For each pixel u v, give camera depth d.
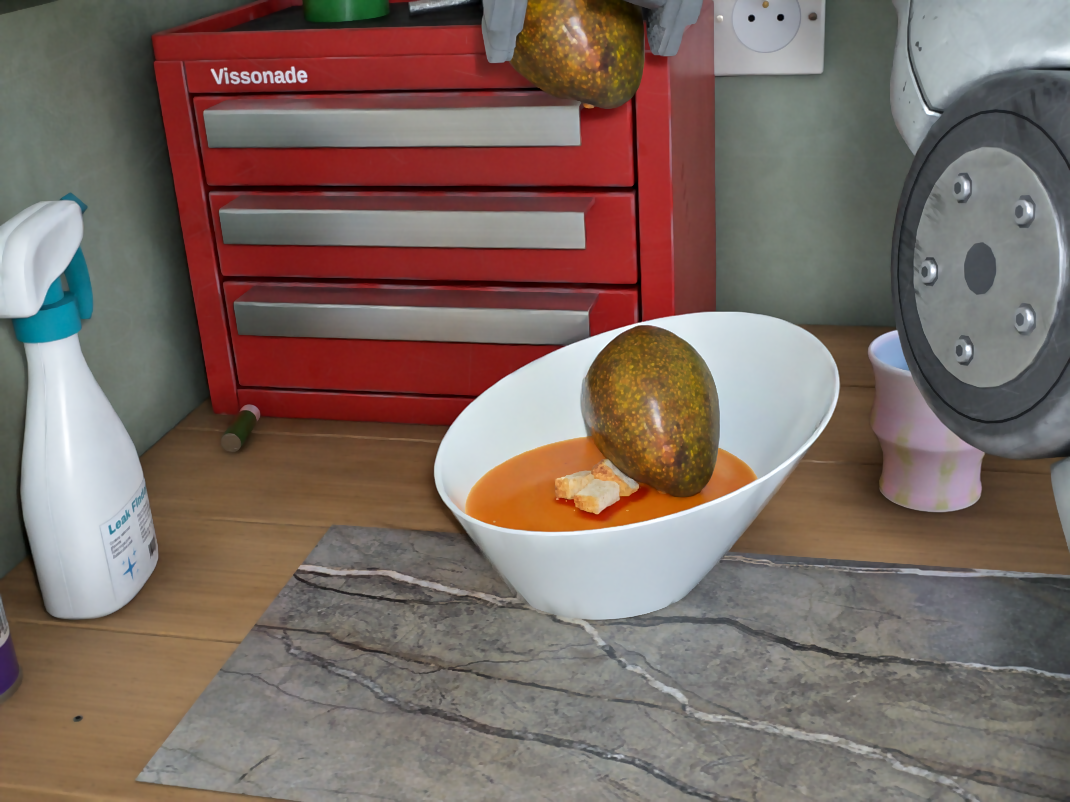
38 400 0.691
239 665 0.671
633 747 0.594
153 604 0.732
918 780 0.563
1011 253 0.245
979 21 0.261
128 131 0.884
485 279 0.874
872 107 0.990
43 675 0.676
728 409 0.774
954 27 0.265
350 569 0.752
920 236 0.272
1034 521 0.758
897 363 0.797
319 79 0.846
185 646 0.692
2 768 0.609
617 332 0.807
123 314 0.887
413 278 0.886
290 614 0.712
